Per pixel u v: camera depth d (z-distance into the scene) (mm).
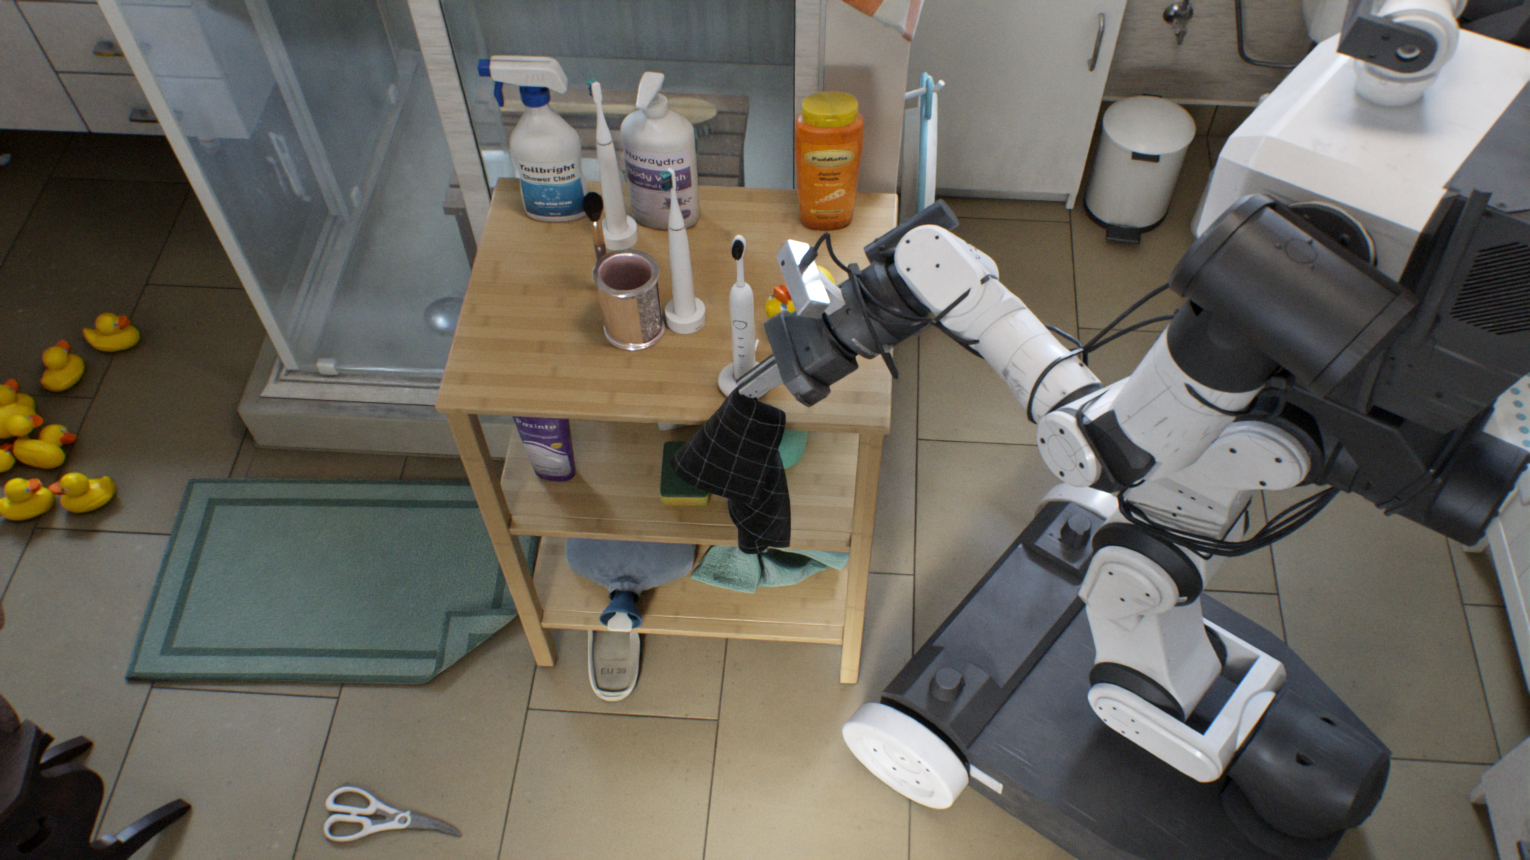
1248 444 1402
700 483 1628
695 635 2190
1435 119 1099
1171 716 1942
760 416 1527
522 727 2263
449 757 2233
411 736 2254
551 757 2233
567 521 1941
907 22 1595
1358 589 2413
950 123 2750
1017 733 2079
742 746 2244
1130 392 1191
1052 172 2846
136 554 2456
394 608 2385
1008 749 2064
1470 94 1115
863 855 2139
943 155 2825
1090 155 3055
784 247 1411
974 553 2456
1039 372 1327
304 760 2230
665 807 2184
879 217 1852
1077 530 2197
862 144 1723
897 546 2465
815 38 1762
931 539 2473
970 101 2698
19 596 2407
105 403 2653
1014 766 2049
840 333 1431
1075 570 2204
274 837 2156
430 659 2327
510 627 2371
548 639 2259
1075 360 1336
